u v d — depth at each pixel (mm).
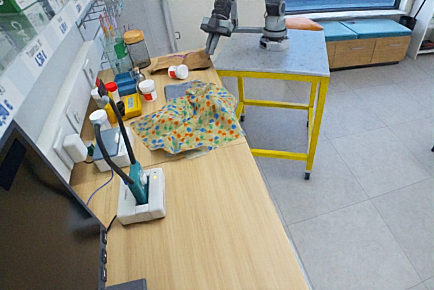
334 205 1646
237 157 690
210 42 914
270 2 1202
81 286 337
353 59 2635
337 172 1822
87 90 825
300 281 478
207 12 2295
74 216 372
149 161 691
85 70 813
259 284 477
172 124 755
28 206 271
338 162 1883
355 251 1438
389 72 2771
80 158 614
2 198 236
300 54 1328
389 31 2497
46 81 637
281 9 1213
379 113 2260
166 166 677
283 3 1205
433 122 2180
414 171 1808
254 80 2647
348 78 2662
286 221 1584
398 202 1640
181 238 543
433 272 1323
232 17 1328
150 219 566
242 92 1978
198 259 512
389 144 1996
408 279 1310
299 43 1426
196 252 522
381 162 1873
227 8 870
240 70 1249
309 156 1622
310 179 1788
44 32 266
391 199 1658
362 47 2507
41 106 594
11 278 224
